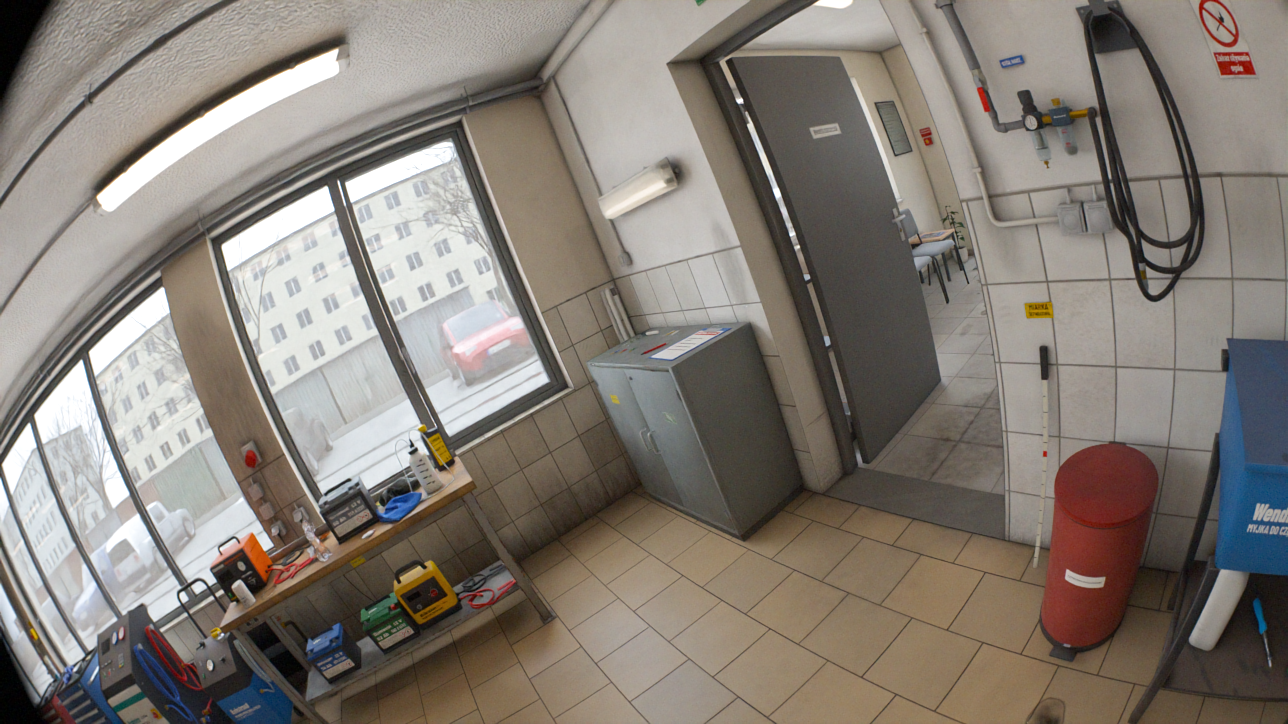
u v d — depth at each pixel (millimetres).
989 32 820
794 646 1511
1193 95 439
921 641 1282
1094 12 503
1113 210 598
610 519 2865
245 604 1319
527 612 2224
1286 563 202
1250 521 303
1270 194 336
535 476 2784
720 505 2192
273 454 1955
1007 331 1209
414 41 1531
